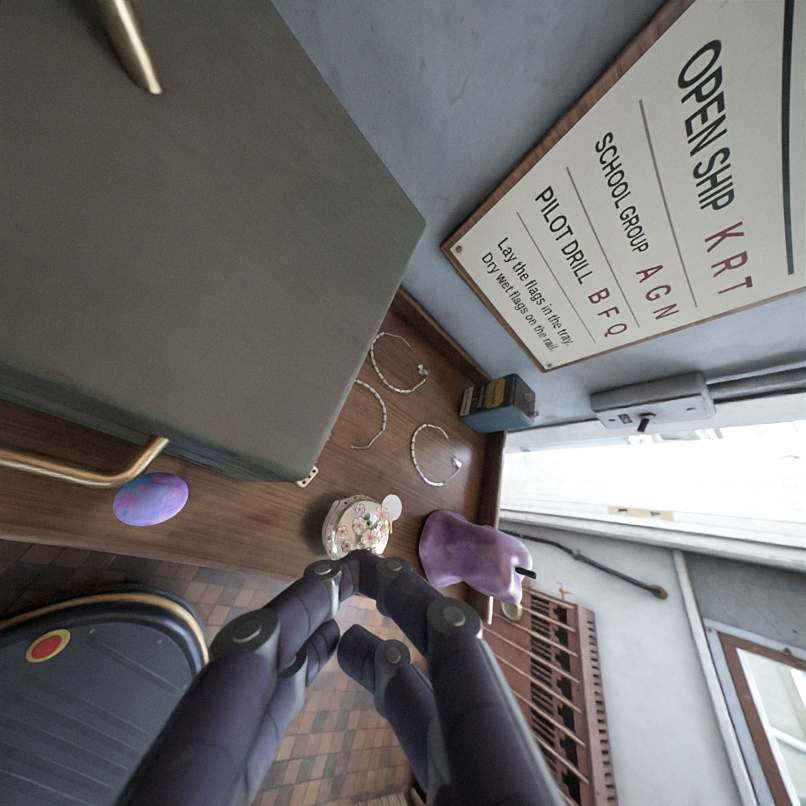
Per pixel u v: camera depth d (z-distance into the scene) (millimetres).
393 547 314
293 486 258
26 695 558
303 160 126
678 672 891
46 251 71
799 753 1883
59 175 75
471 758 63
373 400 340
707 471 1006
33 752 556
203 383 83
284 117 124
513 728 67
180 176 93
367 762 1138
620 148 211
